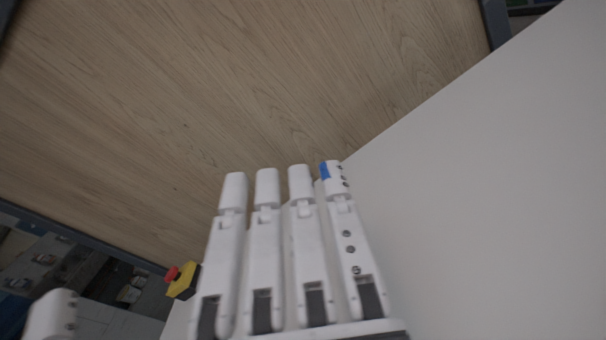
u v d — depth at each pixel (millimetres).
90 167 568
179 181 617
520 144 261
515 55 350
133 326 1562
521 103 292
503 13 456
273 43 456
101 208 642
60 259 3157
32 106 476
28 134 508
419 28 466
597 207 187
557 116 253
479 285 206
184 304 567
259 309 81
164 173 598
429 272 241
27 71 441
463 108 354
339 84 514
